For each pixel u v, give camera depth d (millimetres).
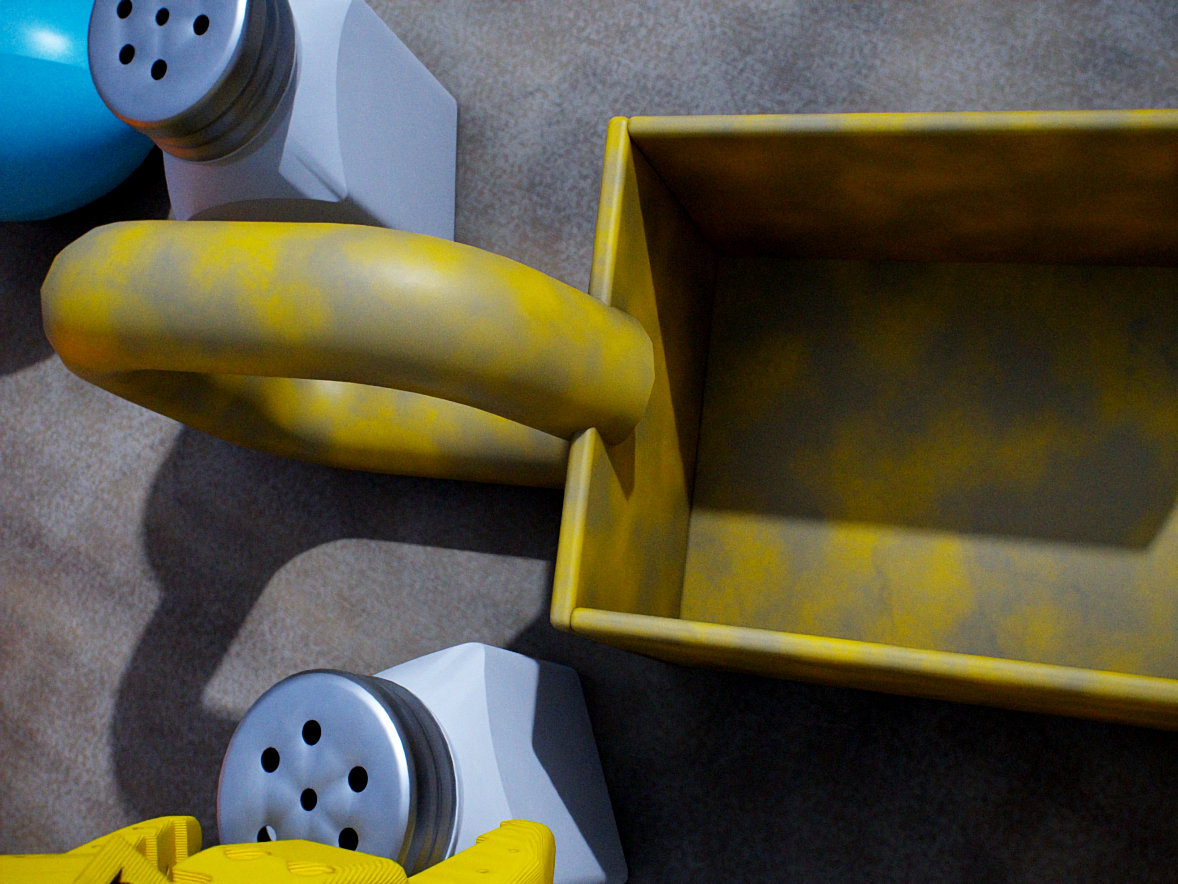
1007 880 297
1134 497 297
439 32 381
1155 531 294
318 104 308
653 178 294
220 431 332
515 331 250
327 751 249
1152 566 293
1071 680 233
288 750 251
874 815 309
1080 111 249
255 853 175
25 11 363
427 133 354
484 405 258
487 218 366
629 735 330
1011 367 310
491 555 350
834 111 339
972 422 311
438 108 361
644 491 300
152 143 385
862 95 338
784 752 318
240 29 283
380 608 358
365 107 324
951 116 256
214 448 383
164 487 386
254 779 253
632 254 285
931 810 305
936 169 272
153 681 377
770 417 327
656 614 312
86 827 376
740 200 302
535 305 254
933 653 242
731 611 323
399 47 342
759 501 325
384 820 243
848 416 321
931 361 317
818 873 311
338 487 368
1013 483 306
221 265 252
